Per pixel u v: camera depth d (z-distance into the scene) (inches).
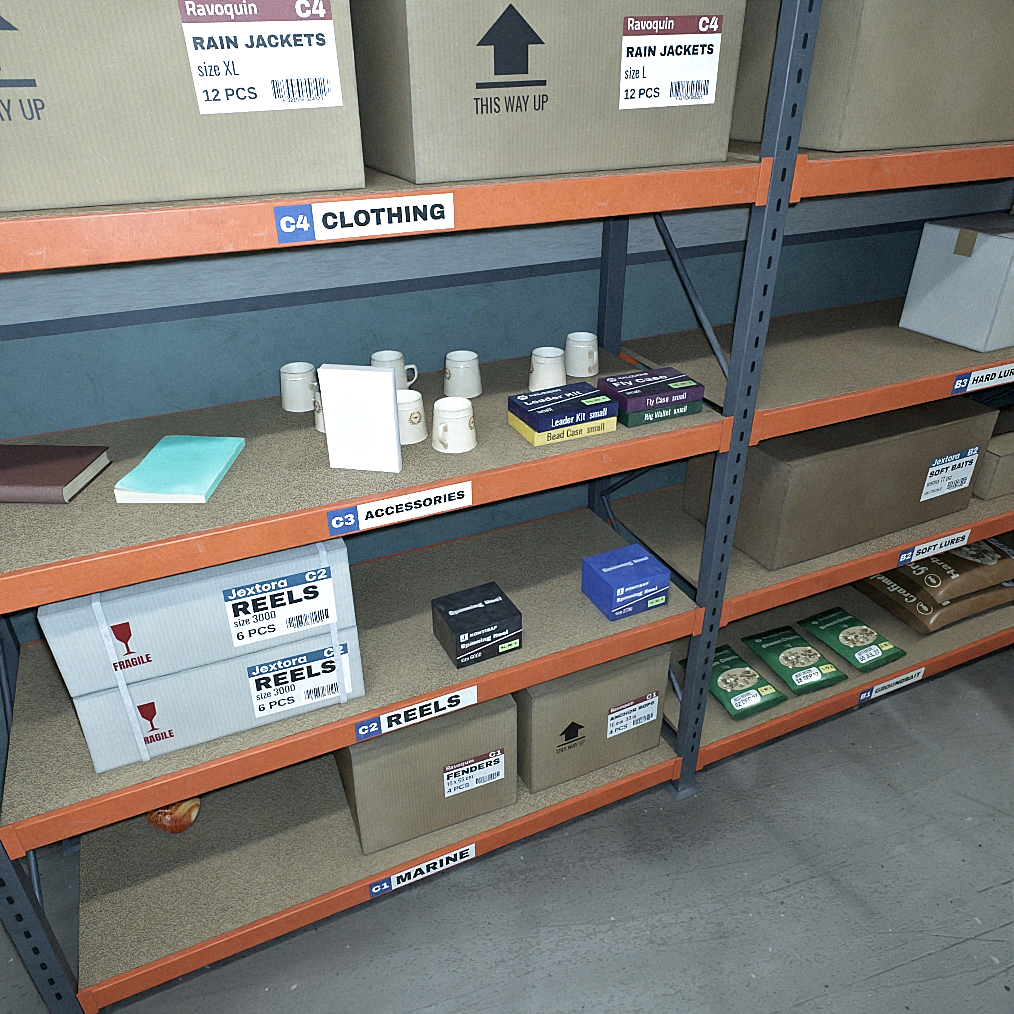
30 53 36.73
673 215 78.51
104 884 70.34
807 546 78.20
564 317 78.62
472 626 64.74
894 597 101.09
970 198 94.25
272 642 57.26
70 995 61.37
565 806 77.32
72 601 50.75
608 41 47.45
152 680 54.78
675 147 52.54
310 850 73.09
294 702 60.56
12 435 62.70
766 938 70.76
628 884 75.43
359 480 54.72
